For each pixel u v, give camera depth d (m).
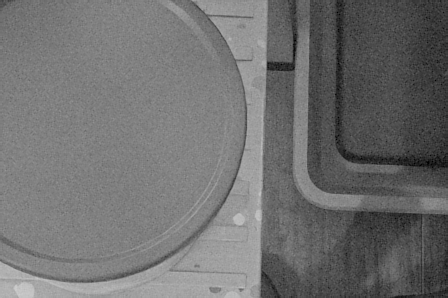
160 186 0.392
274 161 1.006
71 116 0.397
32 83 0.399
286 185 1.001
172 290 0.479
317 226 0.994
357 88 0.990
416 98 0.988
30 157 0.394
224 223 0.485
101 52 0.402
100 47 0.402
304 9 0.991
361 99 0.988
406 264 0.988
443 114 0.985
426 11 1.003
